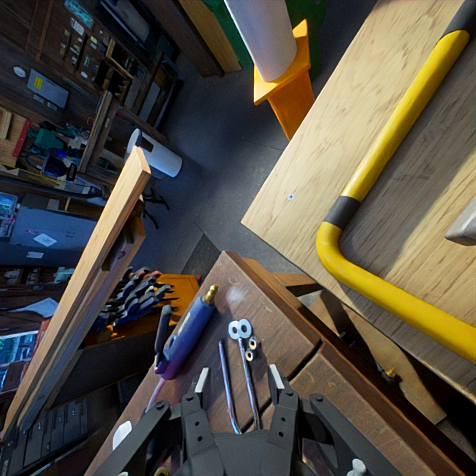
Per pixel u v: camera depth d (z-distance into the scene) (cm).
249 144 151.2
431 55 12.9
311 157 19.0
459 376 10.1
